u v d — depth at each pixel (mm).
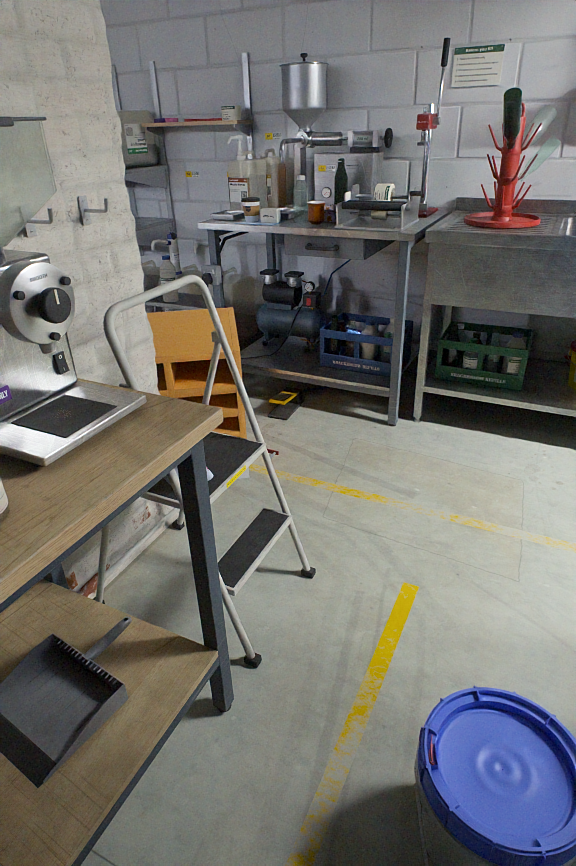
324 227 2379
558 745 1051
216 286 2750
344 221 2412
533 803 969
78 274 1446
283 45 2740
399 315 2401
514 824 942
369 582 1771
